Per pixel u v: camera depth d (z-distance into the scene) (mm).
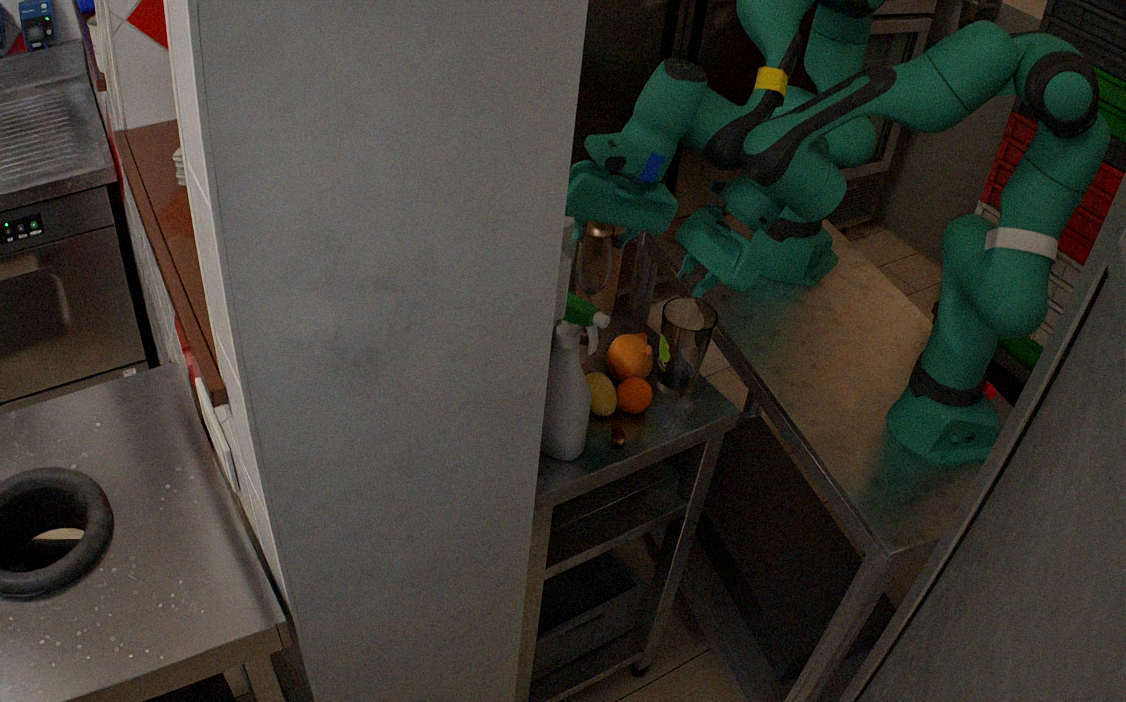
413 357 915
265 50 635
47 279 1908
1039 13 2806
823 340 1656
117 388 1310
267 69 645
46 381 2026
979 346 1304
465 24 721
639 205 1367
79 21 1861
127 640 965
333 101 695
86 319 2004
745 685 1780
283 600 1095
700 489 1516
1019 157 2035
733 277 1298
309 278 784
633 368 1391
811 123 1166
